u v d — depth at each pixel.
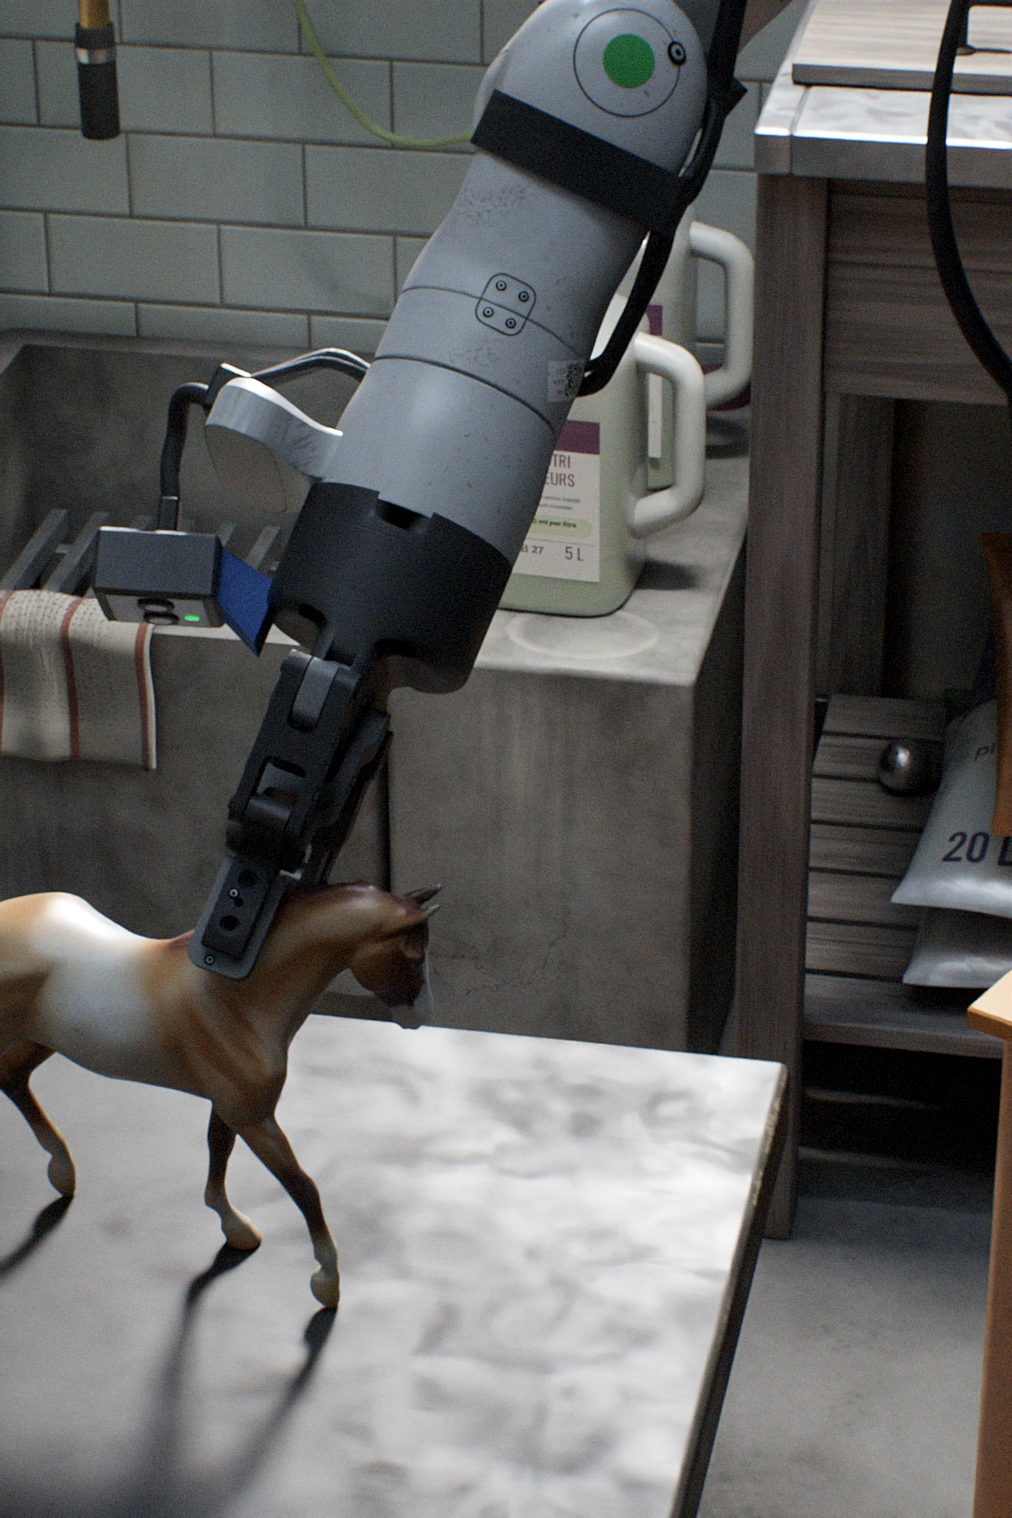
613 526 2.784
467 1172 1.399
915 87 2.487
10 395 3.249
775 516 2.577
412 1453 1.260
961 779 2.855
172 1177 1.398
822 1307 2.782
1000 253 2.472
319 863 1.334
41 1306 1.331
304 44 3.136
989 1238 2.854
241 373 1.332
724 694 2.912
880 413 3.126
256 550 3.253
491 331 1.313
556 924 2.851
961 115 2.450
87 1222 1.374
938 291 2.492
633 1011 2.874
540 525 2.783
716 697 2.865
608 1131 1.422
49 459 3.323
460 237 1.325
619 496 2.778
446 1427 1.272
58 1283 1.342
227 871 1.277
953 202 2.462
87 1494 1.243
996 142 2.407
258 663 2.796
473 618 1.310
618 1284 1.340
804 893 2.732
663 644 2.777
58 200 3.245
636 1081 1.451
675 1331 1.316
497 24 3.096
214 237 3.233
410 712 2.790
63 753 2.848
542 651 2.768
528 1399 1.284
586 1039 2.894
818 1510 2.586
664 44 1.321
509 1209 1.379
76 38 2.862
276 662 2.793
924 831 2.828
